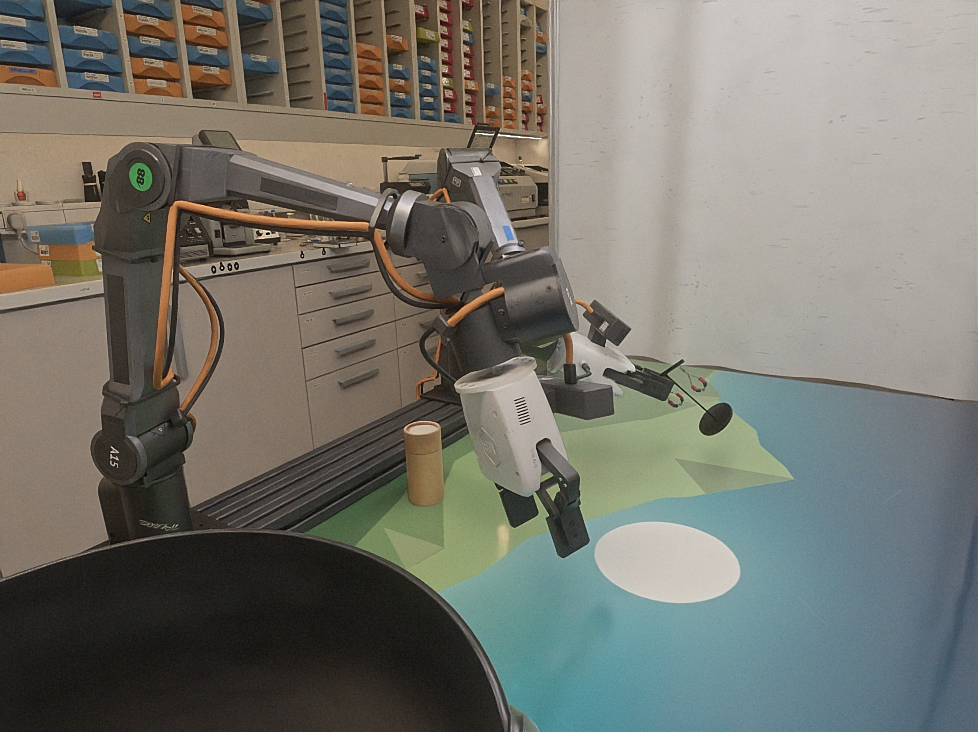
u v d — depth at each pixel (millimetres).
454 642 301
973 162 1099
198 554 376
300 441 2238
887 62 1136
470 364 531
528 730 243
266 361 2069
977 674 536
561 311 499
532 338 521
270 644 380
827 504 831
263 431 2093
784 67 1219
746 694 529
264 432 2097
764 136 1271
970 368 1172
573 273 1581
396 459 942
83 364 1580
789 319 1330
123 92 1874
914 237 1183
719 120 1304
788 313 1328
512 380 522
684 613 632
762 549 736
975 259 1127
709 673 553
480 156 1005
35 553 1533
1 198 1859
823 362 1333
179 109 2021
